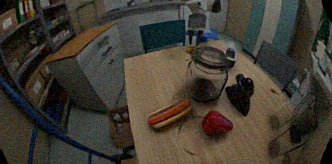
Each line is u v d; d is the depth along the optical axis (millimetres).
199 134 253
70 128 947
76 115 1093
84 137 891
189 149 228
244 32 2091
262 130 218
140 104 336
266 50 551
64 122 920
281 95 287
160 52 559
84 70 718
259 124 235
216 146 222
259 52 618
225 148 213
